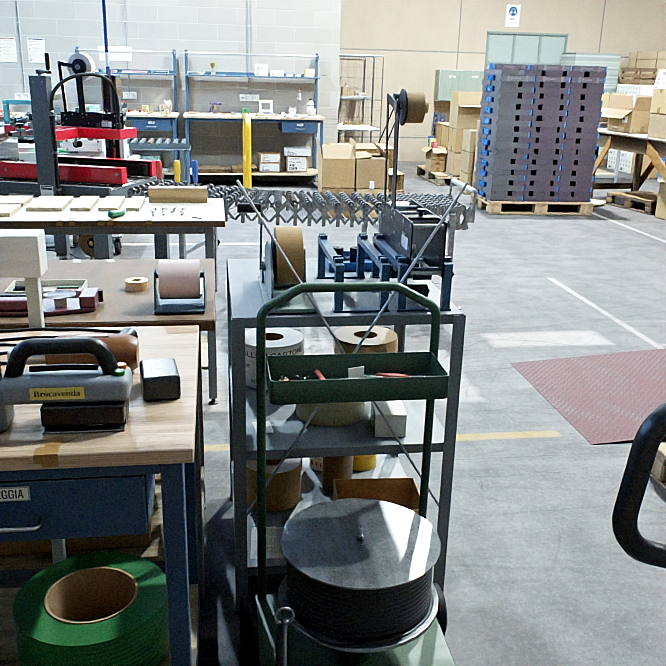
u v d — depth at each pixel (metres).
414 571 1.781
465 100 11.009
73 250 6.704
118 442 1.360
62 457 1.317
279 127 10.496
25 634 1.745
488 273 6.310
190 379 1.639
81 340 1.378
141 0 10.073
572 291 5.854
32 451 1.321
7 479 1.358
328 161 8.281
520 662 2.162
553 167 8.831
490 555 2.637
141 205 3.671
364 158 8.356
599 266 6.637
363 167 8.332
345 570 1.778
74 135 5.015
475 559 2.613
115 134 5.012
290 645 2.021
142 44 10.237
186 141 9.119
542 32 13.461
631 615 2.362
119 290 2.262
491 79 8.814
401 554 1.842
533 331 4.927
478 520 2.840
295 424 2.340
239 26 10.335
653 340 4.819
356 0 12.877
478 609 2.371
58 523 1.403
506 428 3.578
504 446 3.406
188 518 2.095
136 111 10.338
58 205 3.567
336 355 1.983
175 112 10.407
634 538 0.838
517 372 4.248
